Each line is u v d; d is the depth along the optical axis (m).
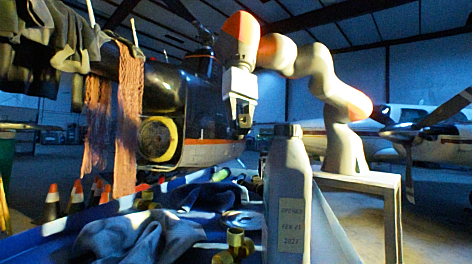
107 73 1.889
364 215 2.976
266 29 11.503
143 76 2.193
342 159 1.058
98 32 1.647
